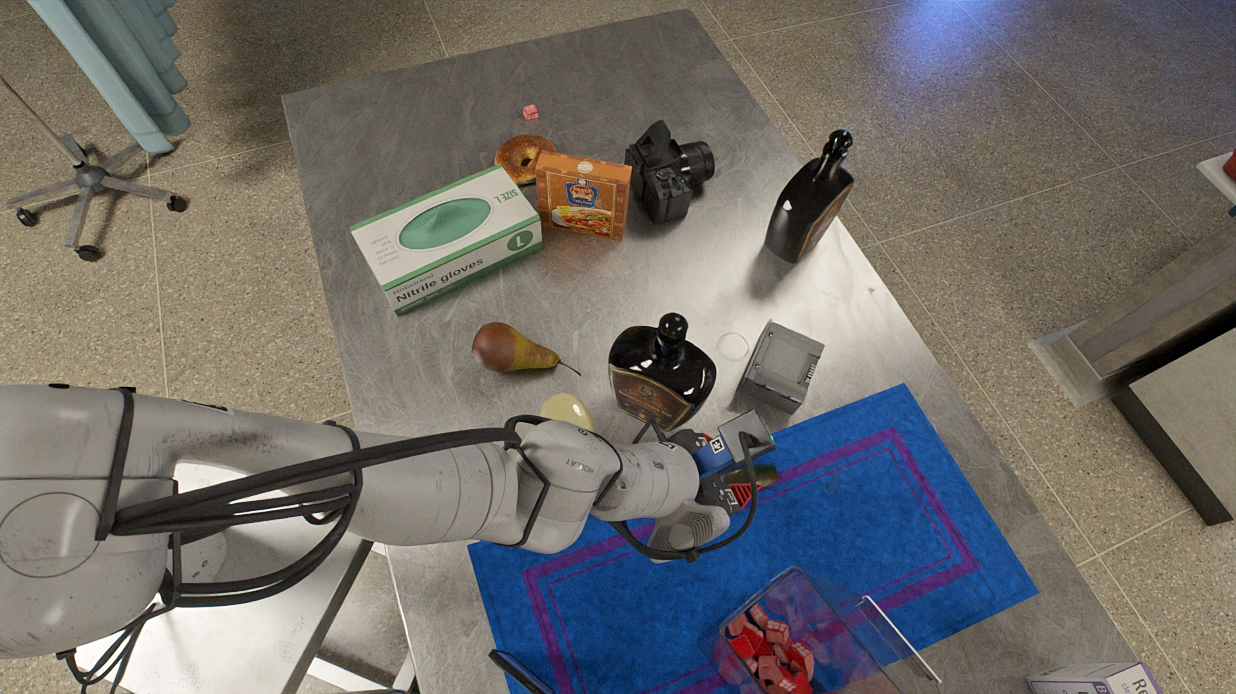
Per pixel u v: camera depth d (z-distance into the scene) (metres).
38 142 2.169
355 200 0.999
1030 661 0.732
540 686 0.607
